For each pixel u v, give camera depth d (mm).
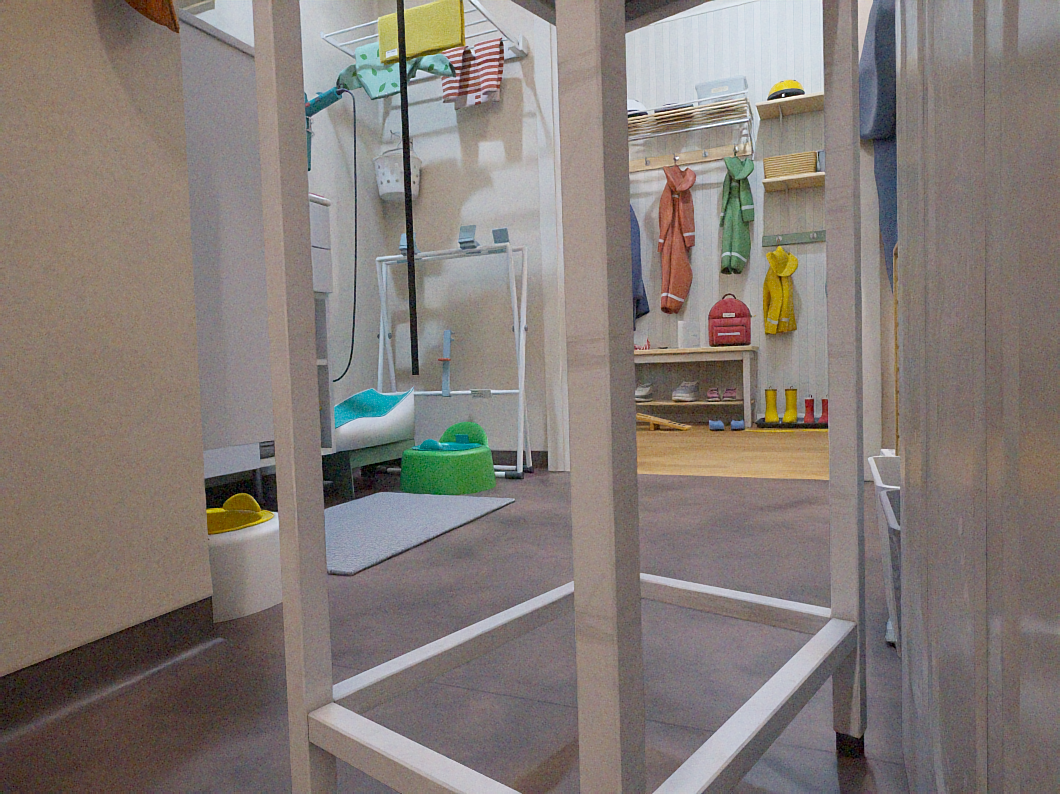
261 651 952
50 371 784
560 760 665
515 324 2376
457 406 2640
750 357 3924
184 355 946
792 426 3704
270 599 1135
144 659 885
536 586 1193
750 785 616
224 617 1075
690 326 4139
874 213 2035
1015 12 200
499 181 2520
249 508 1265
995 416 235
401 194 2541
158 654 903
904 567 563
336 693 534
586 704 340
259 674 879
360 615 1080
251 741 719
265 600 1126
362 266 2595
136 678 866
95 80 837
